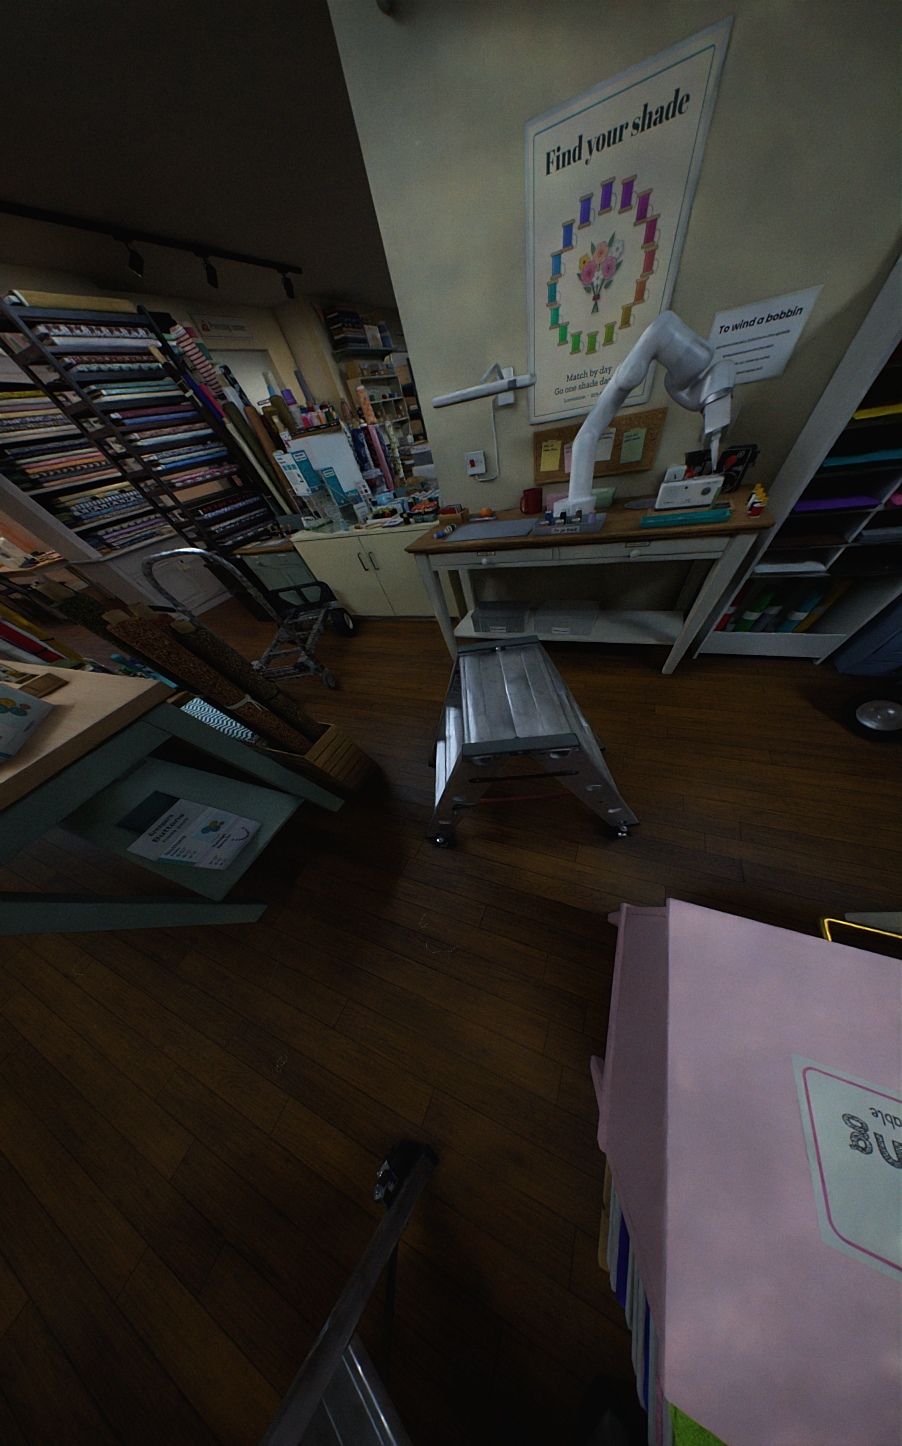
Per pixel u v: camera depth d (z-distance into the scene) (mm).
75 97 1330
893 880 887
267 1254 638
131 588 2959
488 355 1113
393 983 910
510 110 757
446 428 1326
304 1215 663
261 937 1055
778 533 1203
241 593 1355
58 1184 749
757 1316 260
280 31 1274
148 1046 902
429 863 1134
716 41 644
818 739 1221
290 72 1422
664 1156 322
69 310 1522
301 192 2125
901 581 1140
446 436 1350
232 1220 673
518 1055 772
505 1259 593
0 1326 631
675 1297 271
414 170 856
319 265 3085
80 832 1243
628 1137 431
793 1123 320
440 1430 503
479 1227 620
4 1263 683
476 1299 571
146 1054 890
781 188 749
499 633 1798
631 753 1315
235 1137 754
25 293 1418
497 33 693
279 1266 626
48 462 2419
